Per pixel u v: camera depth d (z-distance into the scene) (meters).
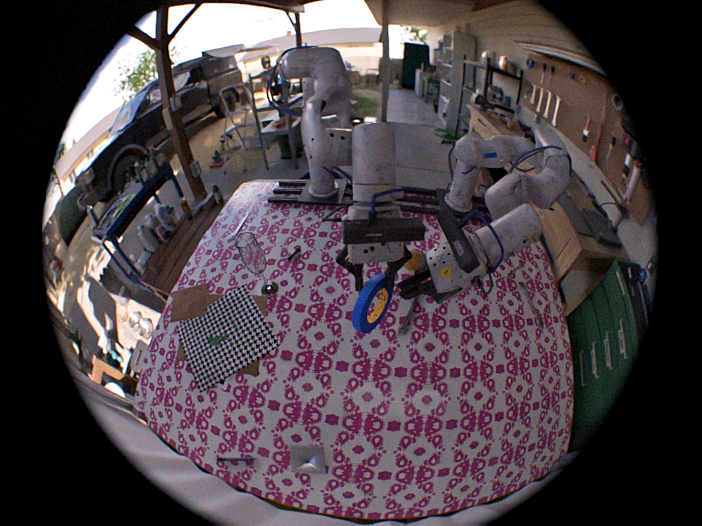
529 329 0.534
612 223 0.509
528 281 0.653
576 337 0.559
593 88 0.417
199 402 0.421
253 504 0.199
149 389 0.399
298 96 2.254
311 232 0.843
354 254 0.415
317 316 0.625
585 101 0.577
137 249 1.827
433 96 5.452
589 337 0.466
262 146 2.394
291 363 0.532
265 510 0.192
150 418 0.325
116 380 0.768
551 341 0.485
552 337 0.493
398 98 5.223
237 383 0.481
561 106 0.895
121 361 0.882
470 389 0.452
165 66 0.758
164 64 0.737
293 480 0.304
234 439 0.366
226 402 0.438
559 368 0.412
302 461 0.346
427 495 0.254
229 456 0.325
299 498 0.263
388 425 0.416
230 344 0.555
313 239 0.820
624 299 0.291
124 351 0.942
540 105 1.192
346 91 0.415
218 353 0.532
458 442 0.355
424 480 0.292
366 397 0.470
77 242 2.079
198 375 0.477
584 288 0.879
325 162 0.398
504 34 1.297
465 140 0.630
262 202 0.982
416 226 0.341
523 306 0.592
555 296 0.593
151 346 0.508
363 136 0.346
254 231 0.859
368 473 0.326
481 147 0.596
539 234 0.319
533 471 0.187
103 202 2.769
